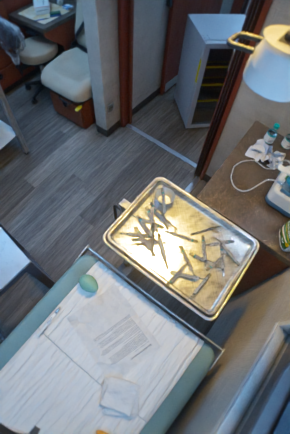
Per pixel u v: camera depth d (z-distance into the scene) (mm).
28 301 1725
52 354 883
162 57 2260
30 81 2717
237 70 1306
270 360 630
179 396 838
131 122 2435
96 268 1027
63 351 890
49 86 2096
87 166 2217
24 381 837
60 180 2151
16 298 1729
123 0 1435
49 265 1841
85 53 2174
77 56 2166
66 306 961
